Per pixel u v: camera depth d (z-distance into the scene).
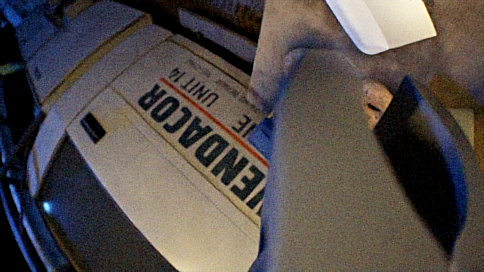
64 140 0.890
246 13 1.080
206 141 0.793
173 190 0.748
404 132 0.051
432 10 0.059
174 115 0.836
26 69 1.060
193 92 0.862
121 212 0.751
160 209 0.731
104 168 0.791
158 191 0.751
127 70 0.934
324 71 0.051
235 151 0.774
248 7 1.023
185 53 0.936
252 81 0.445
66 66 0.967
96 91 0.914
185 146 0.793
